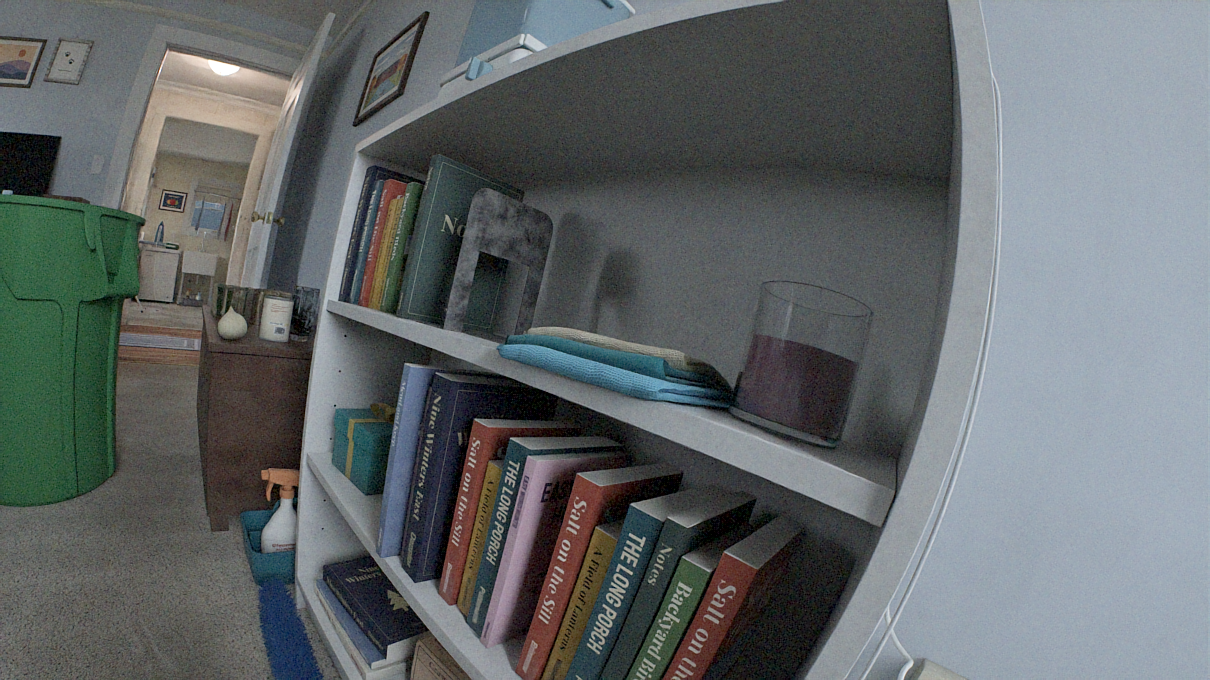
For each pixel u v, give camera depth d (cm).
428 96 103.9
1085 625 14.6
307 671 61.3
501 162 60.1
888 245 29.4
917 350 28.0
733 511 30.5
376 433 64.2
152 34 153.1
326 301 70.0
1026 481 21.7
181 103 292.3
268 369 97.2
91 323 82.0
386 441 64.6
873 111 21.6
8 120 117.0
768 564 23.8
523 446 36.9
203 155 525.5
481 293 58.3
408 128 51.9
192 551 87.9
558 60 30.3
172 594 72.3
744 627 27.0
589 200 56.8
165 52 166.2
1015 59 16.7
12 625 43.8
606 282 54.7
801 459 18.1
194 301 582.1
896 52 15.0
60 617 52.2
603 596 29.6
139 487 104.0
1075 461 18.0
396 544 51.0
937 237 25.7
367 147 61.7
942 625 26.2
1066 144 15.3
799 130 28.9
